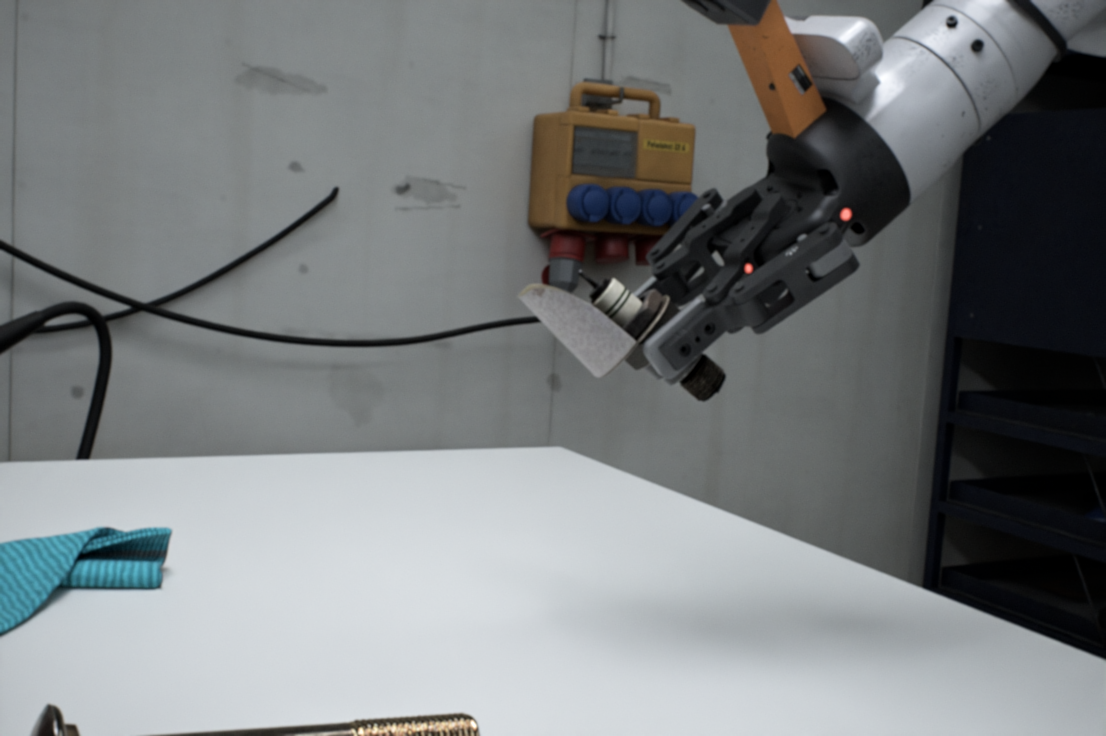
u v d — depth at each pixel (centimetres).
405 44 223.8
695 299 63.2
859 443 285.0
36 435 203.0
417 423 233.8
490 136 233.6
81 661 58.2
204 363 214.1
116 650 59.9
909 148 63.7
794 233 62.9
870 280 280.6
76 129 200.2
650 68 247.7
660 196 229.5
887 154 63.4
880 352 284.6
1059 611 261.4
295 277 219.6
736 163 260.0
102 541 70.6
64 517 83.9
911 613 74.1
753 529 92.9
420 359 232.5
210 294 213.1
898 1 274.6
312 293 221.4
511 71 233.9
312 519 87.5
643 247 239.3
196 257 211.3
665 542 87.4
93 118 201.1
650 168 233.0
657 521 93.5
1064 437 256.9
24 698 53.5
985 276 275.0
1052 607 262.9
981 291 276.0
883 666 64.5
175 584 70.8
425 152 228.0
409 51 224.3
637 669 61.8
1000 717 58.5
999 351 302.1
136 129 204.4
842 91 63.9
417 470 106.7
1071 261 255.5
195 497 91.9
